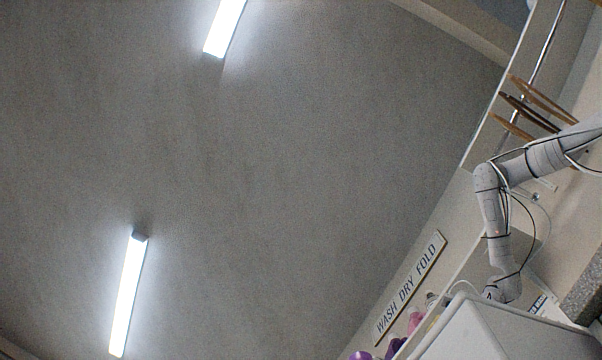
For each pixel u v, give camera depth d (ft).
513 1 5.276
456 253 5.294
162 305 7.471
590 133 2.136
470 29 4.690
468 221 5.317
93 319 7.751
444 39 5.571
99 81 5.916
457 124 6.034
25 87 5.944
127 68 5.841
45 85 5.935
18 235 7.060
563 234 3.336
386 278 7.082
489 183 2.901
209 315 7.506
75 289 7.468
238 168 6.393
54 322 7.902
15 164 6.479
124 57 5.778
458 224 5.563
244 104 6.025
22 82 5.910
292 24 5.583
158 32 5.641
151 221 6.788
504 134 3.754
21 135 6.267
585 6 3.665
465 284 3.822
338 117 6.061
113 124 6.172
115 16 5.542
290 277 7.109
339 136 6.166
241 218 6.708
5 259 7.324
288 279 7.126
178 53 5.758
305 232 6.770
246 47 5.717
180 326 7.656
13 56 5.737
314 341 7.678
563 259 3.204
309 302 7.308
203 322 7.583
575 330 1.296
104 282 7.344
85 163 6.431
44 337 8.143
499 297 2.562
